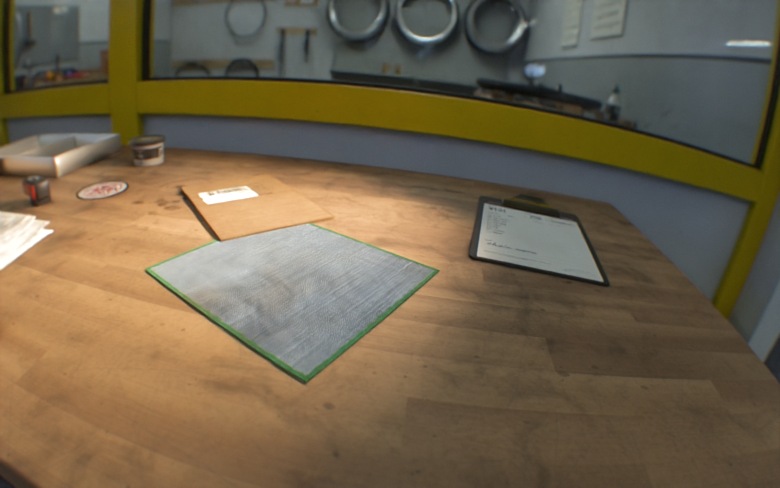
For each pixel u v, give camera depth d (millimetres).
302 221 473
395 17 3963
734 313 868
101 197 492
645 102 1497
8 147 636
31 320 246
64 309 268
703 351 304
